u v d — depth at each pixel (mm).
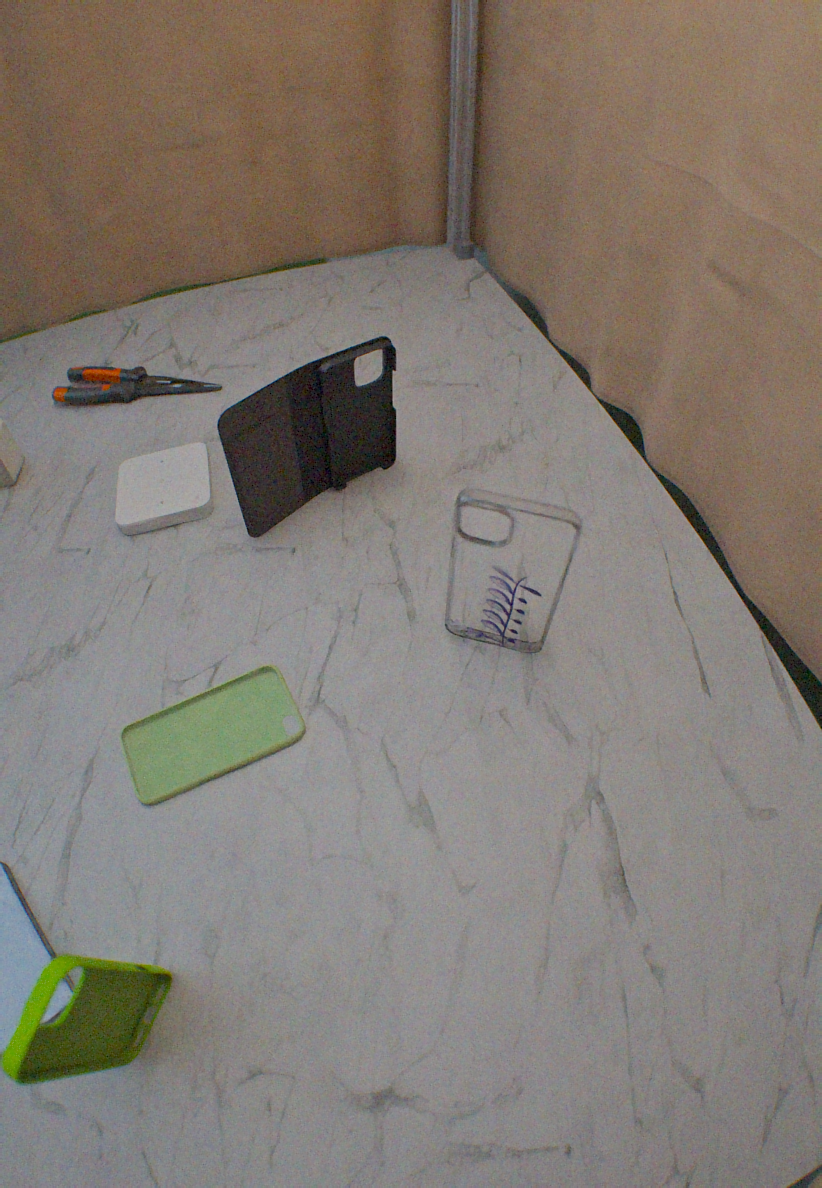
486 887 387
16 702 471
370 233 918
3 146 617
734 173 382
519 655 495
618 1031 322
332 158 798
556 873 390
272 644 505
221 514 594
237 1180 265
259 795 429
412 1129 290
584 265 649
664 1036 316
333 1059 319
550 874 390
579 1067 310
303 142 772
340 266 916
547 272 756
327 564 554
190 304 861
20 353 815
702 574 540
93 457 655
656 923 364
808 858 379
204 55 622
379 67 705
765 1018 314
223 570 552
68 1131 273
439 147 821
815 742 435
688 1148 266
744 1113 274
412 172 854
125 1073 305
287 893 386
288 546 568
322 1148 282
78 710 468
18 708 468
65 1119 278
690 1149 265
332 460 580
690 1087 292
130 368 762
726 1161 255
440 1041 326
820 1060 287
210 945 363
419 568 549
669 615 514
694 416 543
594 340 691
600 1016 329
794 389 413
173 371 750
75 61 567
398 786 432
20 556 569
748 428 480
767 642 494
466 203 871
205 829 412
